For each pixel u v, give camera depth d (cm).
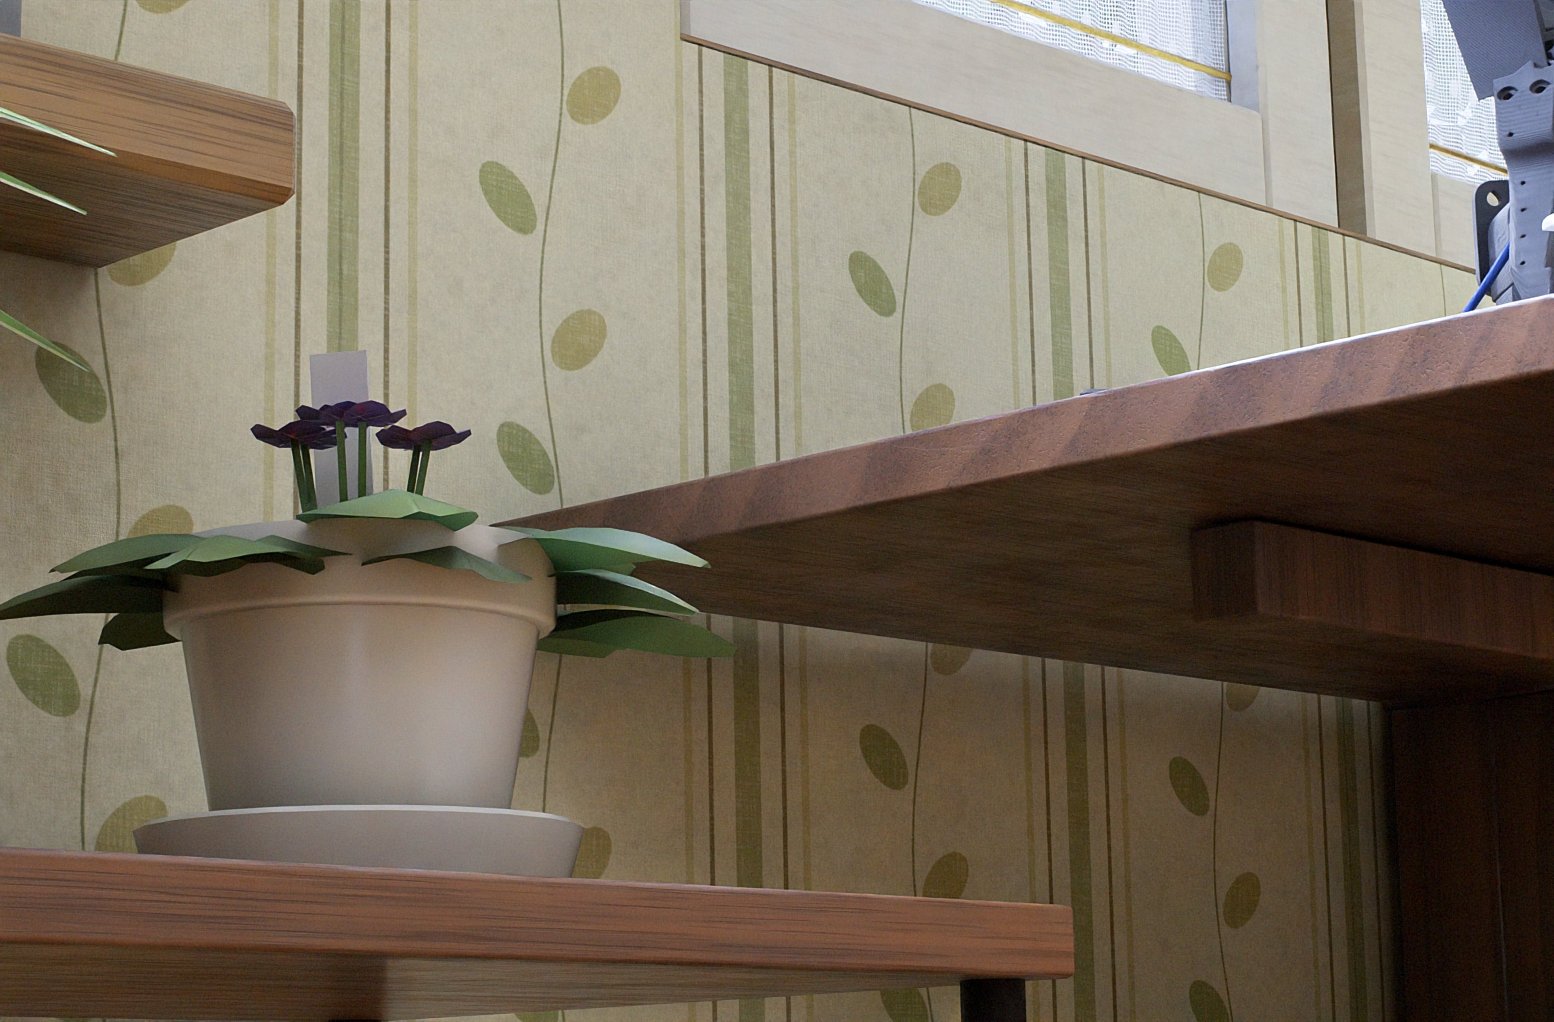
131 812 99.0
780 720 118.8
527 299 113.1
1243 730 137.7
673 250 118.3
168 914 64.3
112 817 98.5
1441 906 140.5
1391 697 140.8
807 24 139.7
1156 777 133.2
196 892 64.8
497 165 113.0
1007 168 132.1
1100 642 123.6
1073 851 129.0
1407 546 104.6
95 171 90.5
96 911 63.1
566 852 82.7
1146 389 89.9
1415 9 173.0
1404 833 142.3
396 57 110.5
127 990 79.9
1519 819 138.4
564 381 113.8
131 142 90.2
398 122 110.2
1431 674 134.0
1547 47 97.3
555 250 114.3
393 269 109.1
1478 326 82.6
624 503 104.1
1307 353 86.2
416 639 81.1
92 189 92.1
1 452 97.6
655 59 119.1
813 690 120.2
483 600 81.6
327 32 108.6
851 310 124.5
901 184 127.5
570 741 111.7
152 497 101.2
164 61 103.8
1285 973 137.4
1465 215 173.5
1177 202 139.7
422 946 68.5
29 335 78.8
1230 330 141.0
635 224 117.2
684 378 117.8
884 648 123.1
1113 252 136.1
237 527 81.2
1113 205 136.6
